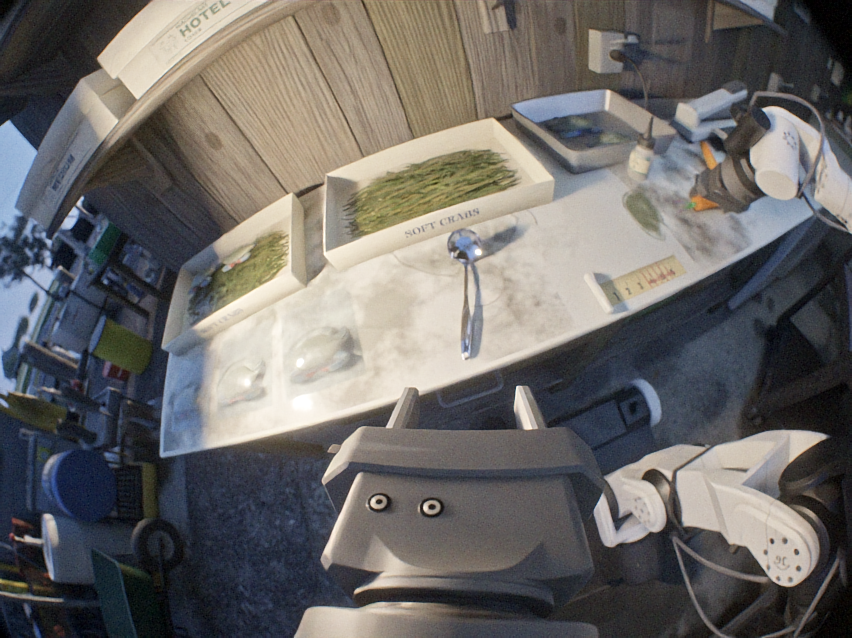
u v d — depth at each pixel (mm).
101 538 836
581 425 842
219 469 1370
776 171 120
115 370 2018
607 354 871
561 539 63
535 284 400
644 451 740
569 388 1079
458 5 369
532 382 917
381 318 450
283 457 1302
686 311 817
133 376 2108
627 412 787
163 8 124
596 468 93
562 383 945
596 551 646
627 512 568
